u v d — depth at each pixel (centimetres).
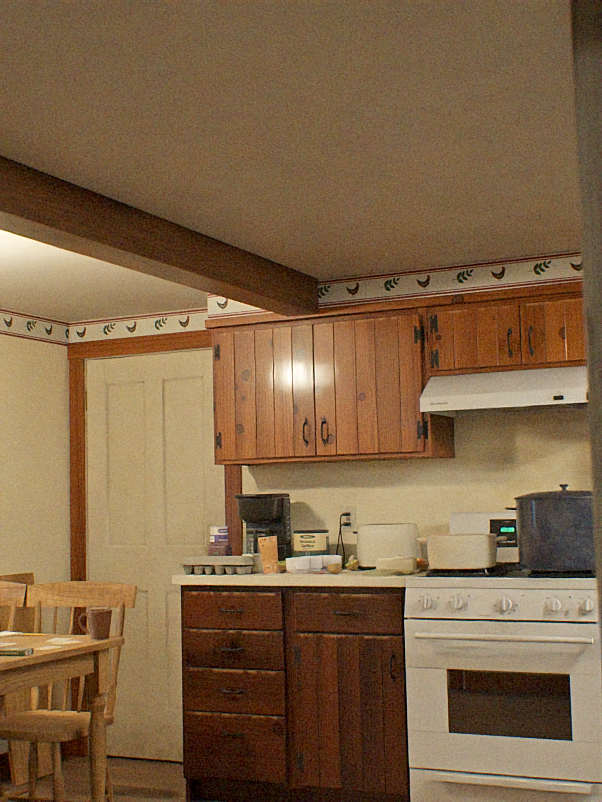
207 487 543.4
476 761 407.7
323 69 251.2
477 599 414.4
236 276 420.7
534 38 237.0
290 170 327.0
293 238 411.3
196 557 471.7
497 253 444.8
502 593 411.2
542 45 240.8
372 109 277.7
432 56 245.4
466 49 242.0
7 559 531.3
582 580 399.4
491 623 408.8
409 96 269.3
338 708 440.1
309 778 443.2
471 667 410.8
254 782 455.3
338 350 482.9
